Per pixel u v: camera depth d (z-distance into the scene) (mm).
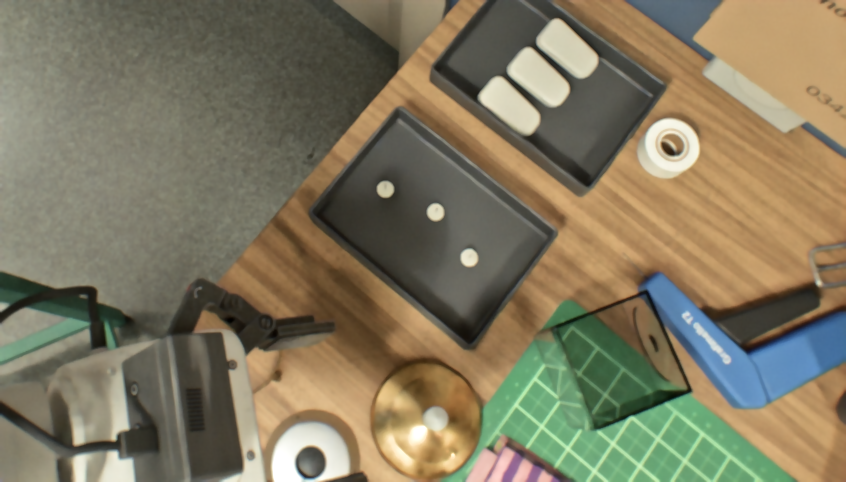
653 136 747
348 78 1741
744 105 784
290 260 736
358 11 1727
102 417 443
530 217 734
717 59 708
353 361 711
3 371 1560
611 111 778
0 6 1780
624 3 814
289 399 701
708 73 733
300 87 1734
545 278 734
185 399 405
